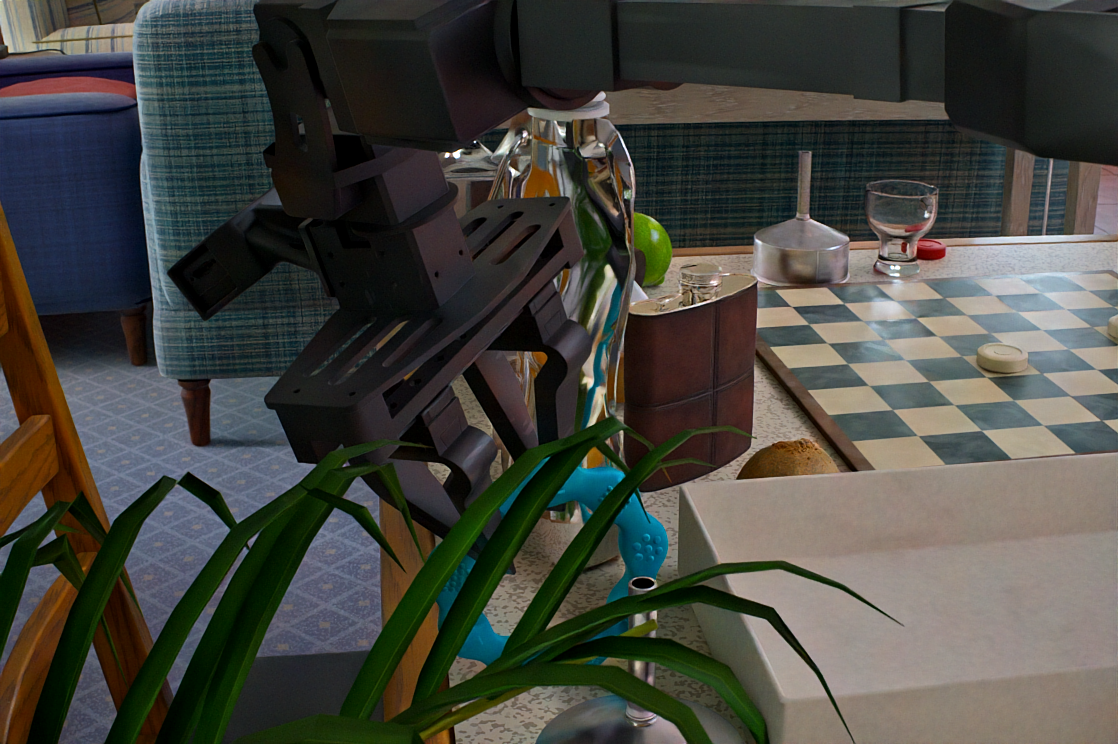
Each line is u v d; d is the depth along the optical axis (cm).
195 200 244.5
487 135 245.2
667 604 27.4
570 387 56.2
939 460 77.7
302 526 33.3
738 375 77.5
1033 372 90.1
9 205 287.3
